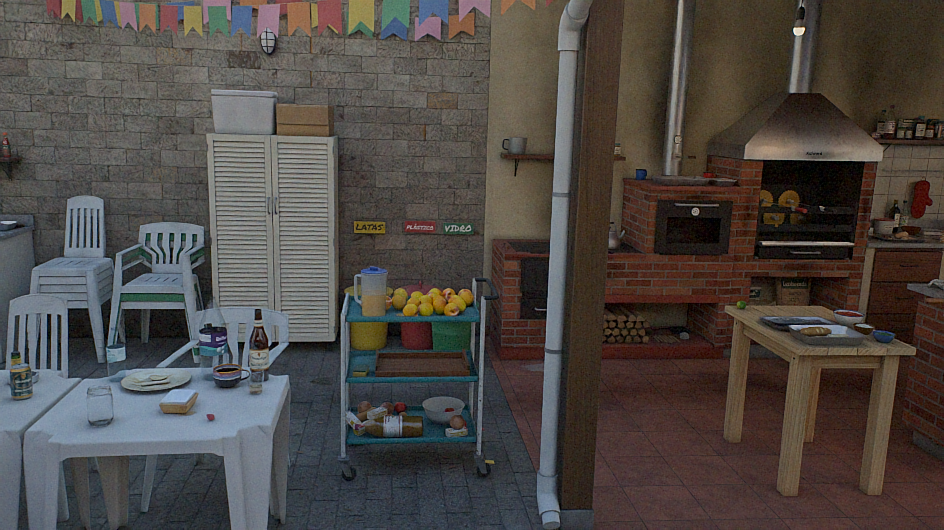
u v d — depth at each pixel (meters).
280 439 3.201
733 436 4.278
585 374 3.187
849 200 5.763
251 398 2.842
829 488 3.796
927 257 5.788
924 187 6.258
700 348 5.743
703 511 3.528
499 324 5.641
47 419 2.618
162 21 4.570
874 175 5.619
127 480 3.235
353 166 5.825
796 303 6.132
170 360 3.422
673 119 5.810
